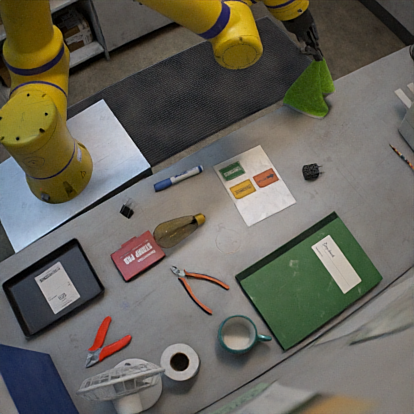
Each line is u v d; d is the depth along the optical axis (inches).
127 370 33.96
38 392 30.41
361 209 43.13
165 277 41.16
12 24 32.06
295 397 13.43
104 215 43.62
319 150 45.73
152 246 41.61
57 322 39.70
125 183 46.15
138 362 37.64
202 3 28.90
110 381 28.48
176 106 83.61
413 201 43.30
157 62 88.02
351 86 48.91
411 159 45.16
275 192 43.96
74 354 38.55
